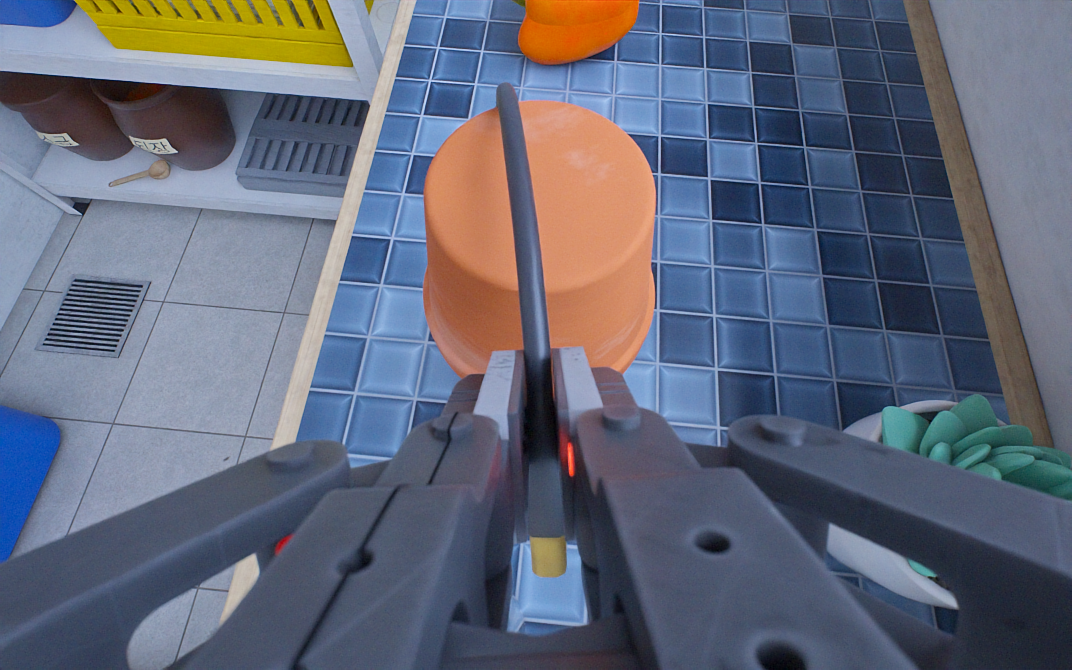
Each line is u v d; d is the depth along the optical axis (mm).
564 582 242
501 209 128
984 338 292
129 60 799
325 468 56
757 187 330
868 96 361
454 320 152
